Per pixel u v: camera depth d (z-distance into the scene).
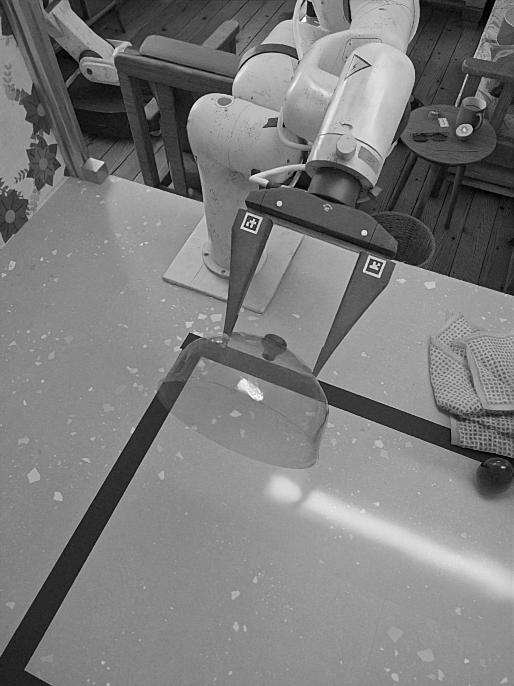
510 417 0.771
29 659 0.630
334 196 0.497
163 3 3.260
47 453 0.774
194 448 0.776
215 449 0.774
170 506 0.729
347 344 0.874
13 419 0.805
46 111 0.984
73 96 2.417
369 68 0.488
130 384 0.837
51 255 0.993
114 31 3.077
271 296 0.921
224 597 0.665
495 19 2.270
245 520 0.717
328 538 0.703
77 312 0.918
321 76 0.562
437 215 2.197
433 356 0.842
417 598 0.661
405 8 0.679
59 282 0.956
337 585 0.671
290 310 0.915
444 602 0.659
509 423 0.760
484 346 0.835
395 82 0.489
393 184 2.308
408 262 1.887
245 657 0.628
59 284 0.953
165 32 3.063
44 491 0.743
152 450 0.775
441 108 1.825
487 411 0.766
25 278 0.962
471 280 2.000
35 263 0.982
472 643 0.634
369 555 0.690
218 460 0.765
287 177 0.731
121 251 0.997
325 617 0.651
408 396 0.819
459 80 2.752
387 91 0.488
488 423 0.767
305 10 2.268
